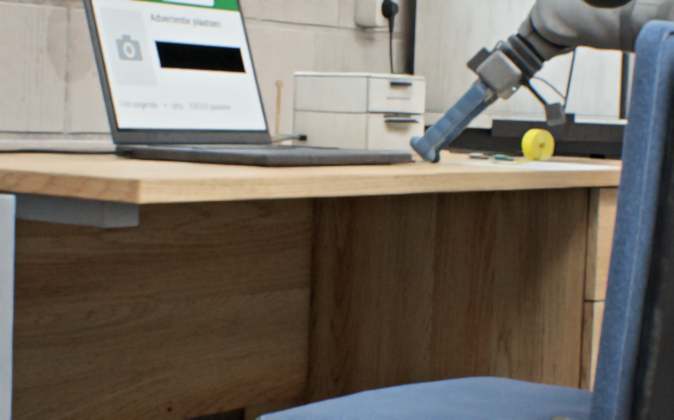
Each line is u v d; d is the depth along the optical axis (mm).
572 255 2346
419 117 2419
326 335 2622
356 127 2353
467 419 1727
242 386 2514
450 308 2476
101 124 2589
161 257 2343
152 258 2327
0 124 2415
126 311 2291
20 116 2447
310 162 1938
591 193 2325
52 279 2170
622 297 1495
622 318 1497
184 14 2168
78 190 1567
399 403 1814
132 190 1523
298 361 2625
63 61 2511
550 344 2373
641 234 1494
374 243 2558
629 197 1486
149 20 2102
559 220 2357
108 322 2263
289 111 2980
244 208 2487
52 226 2163
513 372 2412
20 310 2127
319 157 1953
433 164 2202
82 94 2550
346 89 2365
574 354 2349
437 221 2485
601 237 2330
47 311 2167
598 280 2332
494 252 2426
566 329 2356
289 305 2596
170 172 1656
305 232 2616
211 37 2206
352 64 3128
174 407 2388
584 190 2331
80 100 2547
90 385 2243
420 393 1897
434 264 2491
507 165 2267
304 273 2622
